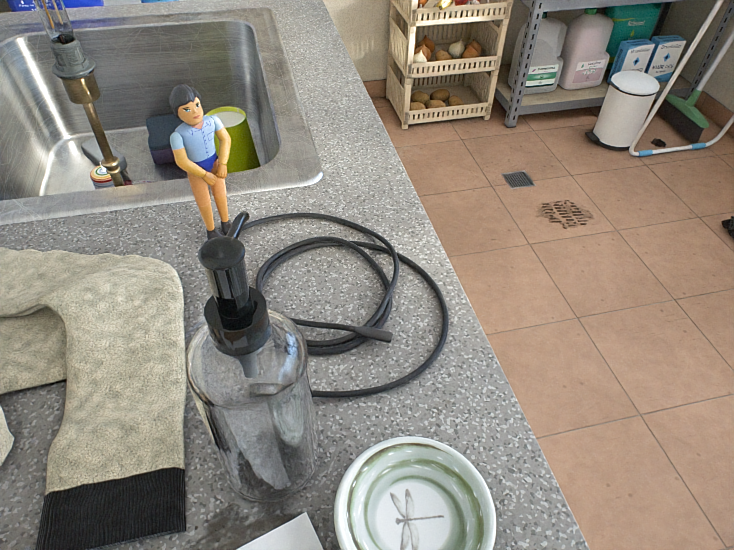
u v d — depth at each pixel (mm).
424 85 2541
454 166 2166
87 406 384
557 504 351
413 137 2307
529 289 1711
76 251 505
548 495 355
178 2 931
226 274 224
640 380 1484
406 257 499
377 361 426
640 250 1843
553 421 1394
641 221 1949
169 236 522
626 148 2254
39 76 867
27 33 830
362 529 329
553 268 1777
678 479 1293
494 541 314
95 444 357
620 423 1393
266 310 253
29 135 841
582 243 1863
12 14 884
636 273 1768
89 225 531
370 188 579
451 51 2268
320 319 454
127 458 355
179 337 422
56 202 551
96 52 869
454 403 401
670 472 1305
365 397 403
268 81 735
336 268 496
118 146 928
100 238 518
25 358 410
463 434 384
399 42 2195
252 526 338
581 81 2384
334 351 427
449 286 482
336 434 382
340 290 477
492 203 2007
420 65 2155
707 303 1682
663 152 2244
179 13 888
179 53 899
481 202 2010
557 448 1343
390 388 405
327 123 668
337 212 551
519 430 387
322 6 929
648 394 1453
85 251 506
